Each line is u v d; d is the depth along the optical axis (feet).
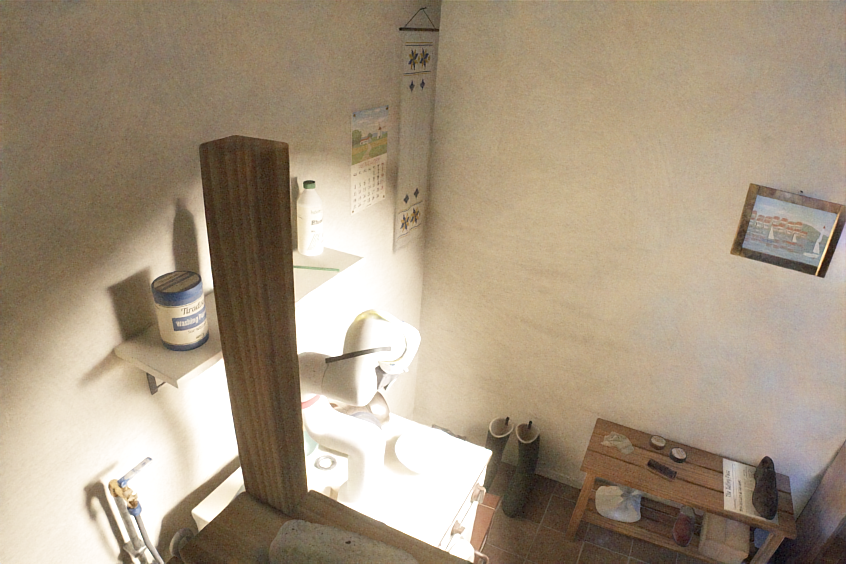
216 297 1.122
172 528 4.299
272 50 3.987
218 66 3.561
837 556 5.413
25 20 2.308
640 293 6.490
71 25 2.531
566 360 7.346
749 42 4.864
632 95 5.650
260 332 1.096
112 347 3.372
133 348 3.377
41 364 2.902
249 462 1.325
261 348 1.115
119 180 3.112
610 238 6.412
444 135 6.908
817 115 4.809
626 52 5.495
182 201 3.625
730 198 5.560
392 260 6.884
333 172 5.205
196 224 3.802
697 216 5.813
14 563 2.942
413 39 5.813
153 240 3.481
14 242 2.588
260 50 3.874
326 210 5.273
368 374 3.240
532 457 7.611
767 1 4.633
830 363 5.629
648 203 6.032
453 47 6.381
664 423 6.989
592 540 7.163
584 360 7.214
